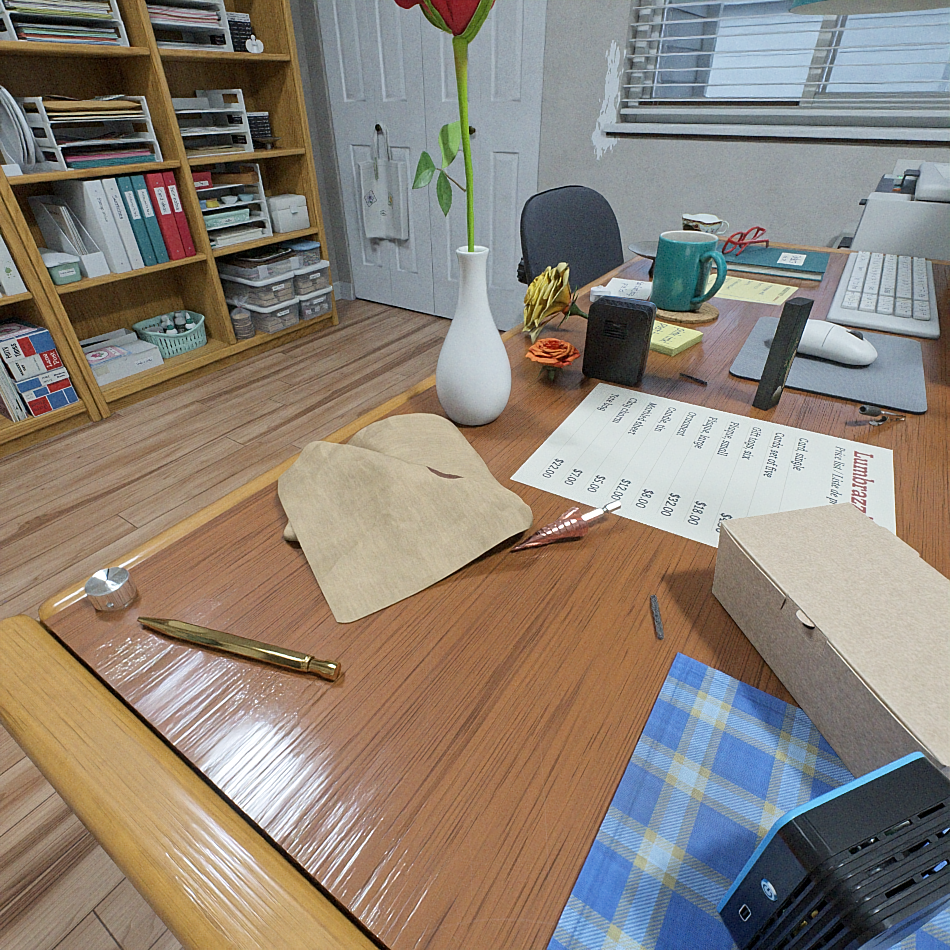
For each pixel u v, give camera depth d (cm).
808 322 65.3
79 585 37.0
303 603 35.5
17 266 174.8
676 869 23.0
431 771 26.6
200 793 26.0
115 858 24.4
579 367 65.3
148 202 199.4
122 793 25.8
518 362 66.7
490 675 31.0
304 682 30.7
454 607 35.1
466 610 34.9
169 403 219.0
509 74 217.8
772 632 29.9
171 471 179.5
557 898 22.4
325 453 44.5
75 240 188.6
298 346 267.1
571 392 59.9
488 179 243.6
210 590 36.5
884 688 23.6
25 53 169.1
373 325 290.2
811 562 29.9
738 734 27.8
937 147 160.2
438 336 276.3
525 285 258.7
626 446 50.7
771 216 190.8
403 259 292.2
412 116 249.5
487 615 34.5
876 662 24.6
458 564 37.0
